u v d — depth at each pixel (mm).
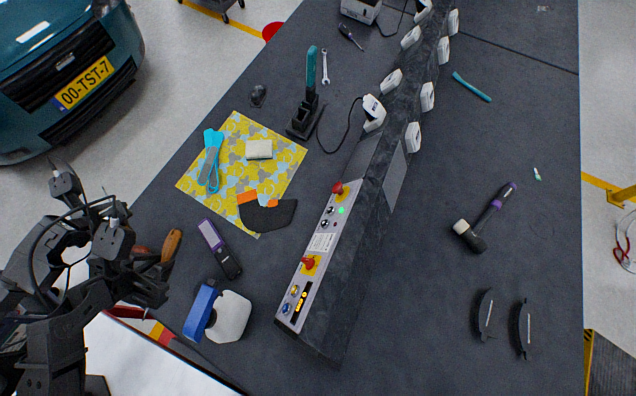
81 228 467
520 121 912
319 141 843
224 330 466
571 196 785
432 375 577
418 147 794
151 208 734
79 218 485
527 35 1132
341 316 559
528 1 1250
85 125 1949
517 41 1111
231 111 899
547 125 907
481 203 767
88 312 328
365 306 636
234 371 571
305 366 579
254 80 968
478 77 1006
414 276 670
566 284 671
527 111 934
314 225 724
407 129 773
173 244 496
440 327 620
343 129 877
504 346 606
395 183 738
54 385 279
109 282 353
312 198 761
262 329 608
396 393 561
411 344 603
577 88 993
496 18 1182
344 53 1048
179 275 657
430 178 801
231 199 752
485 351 600
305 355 588
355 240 597
